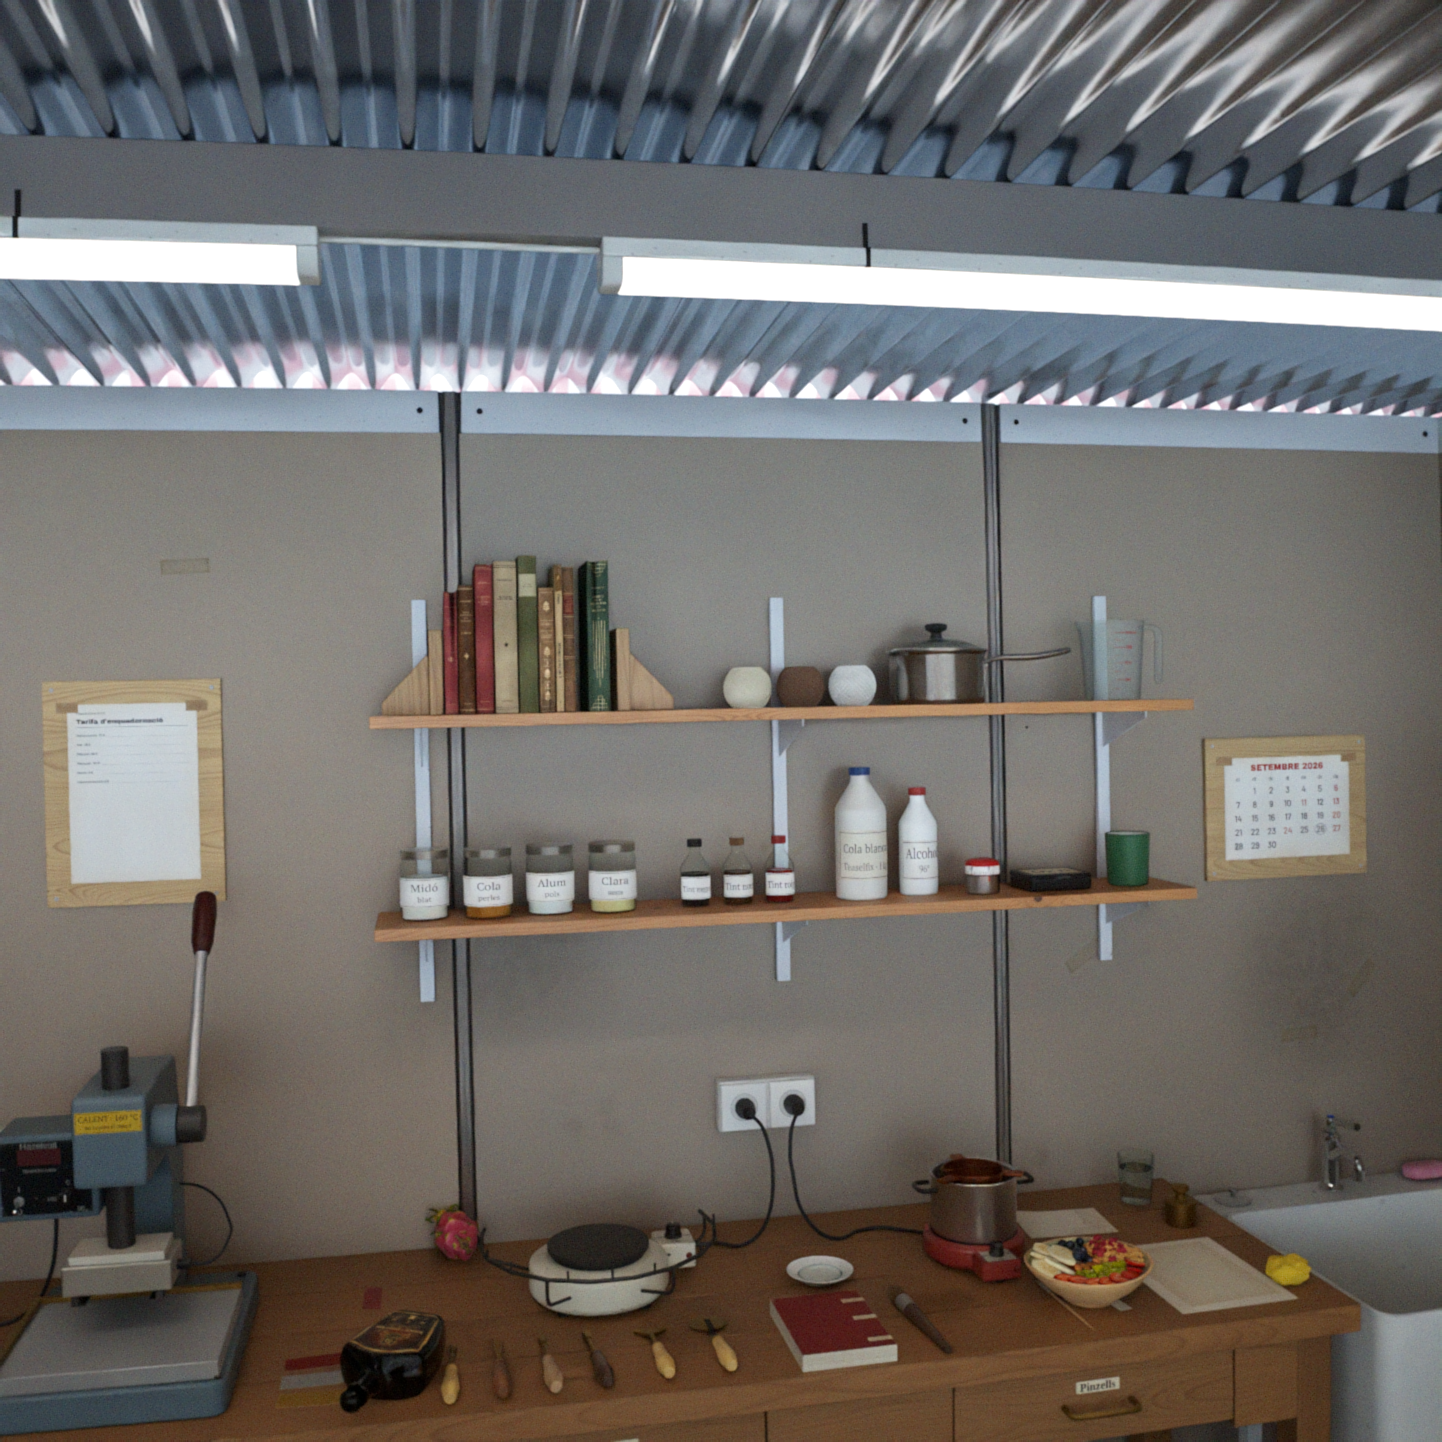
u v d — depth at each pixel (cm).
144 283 192.6
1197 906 277.4
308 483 244.1
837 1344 201.9
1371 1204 271.6
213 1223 240.9
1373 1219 271.5
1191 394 267.7
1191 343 236.6
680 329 229.6
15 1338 193.3
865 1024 263.9
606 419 254.1
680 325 227.8
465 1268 238.4
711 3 127.8
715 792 258.3
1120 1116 274.2
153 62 129.2
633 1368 200.8
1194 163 162.7
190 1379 187.5
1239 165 165.8
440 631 232.3
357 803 245.8
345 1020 245.3
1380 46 131.8
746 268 156.3
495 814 250.5
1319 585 282.8
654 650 256.1
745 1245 244.7
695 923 235.6
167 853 238.3
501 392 250.4
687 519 257.3
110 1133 194.5
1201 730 277.5
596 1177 254.0
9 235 140.9
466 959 249.5
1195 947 277.3
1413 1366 219.6
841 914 240.6
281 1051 243.2
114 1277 195.5
